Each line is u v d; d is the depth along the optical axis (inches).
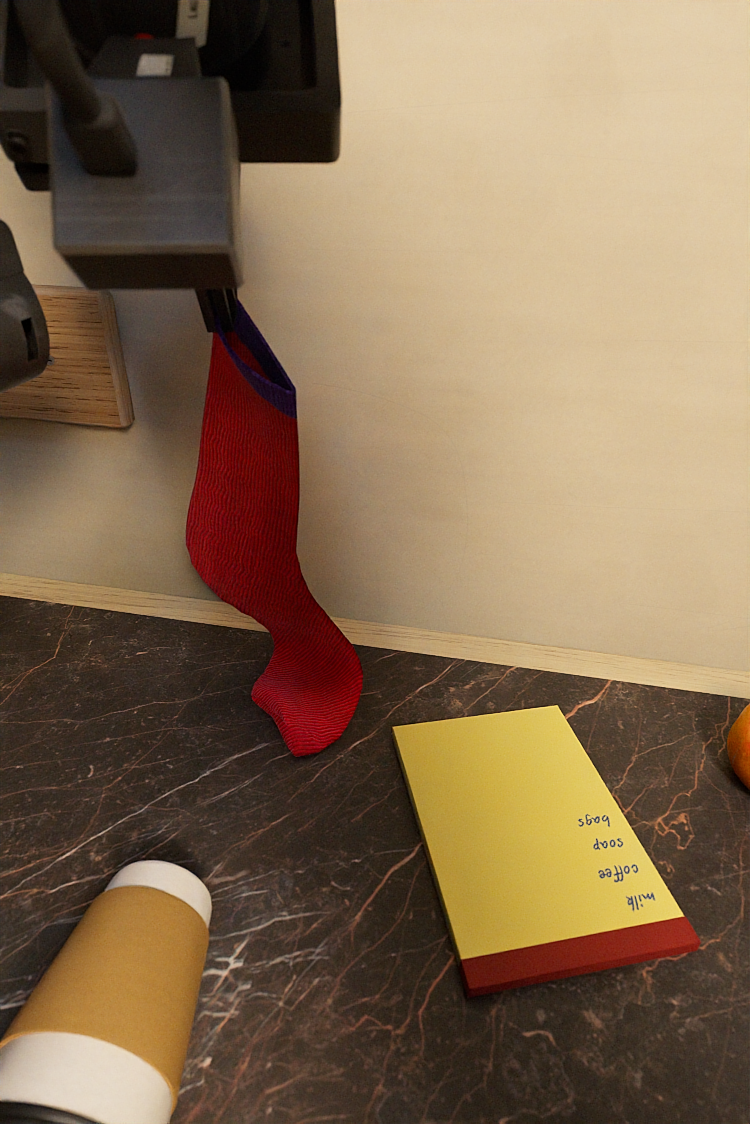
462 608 20.88
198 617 19.48
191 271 6.58
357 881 12.51
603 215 14.69
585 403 16.87
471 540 19.56
